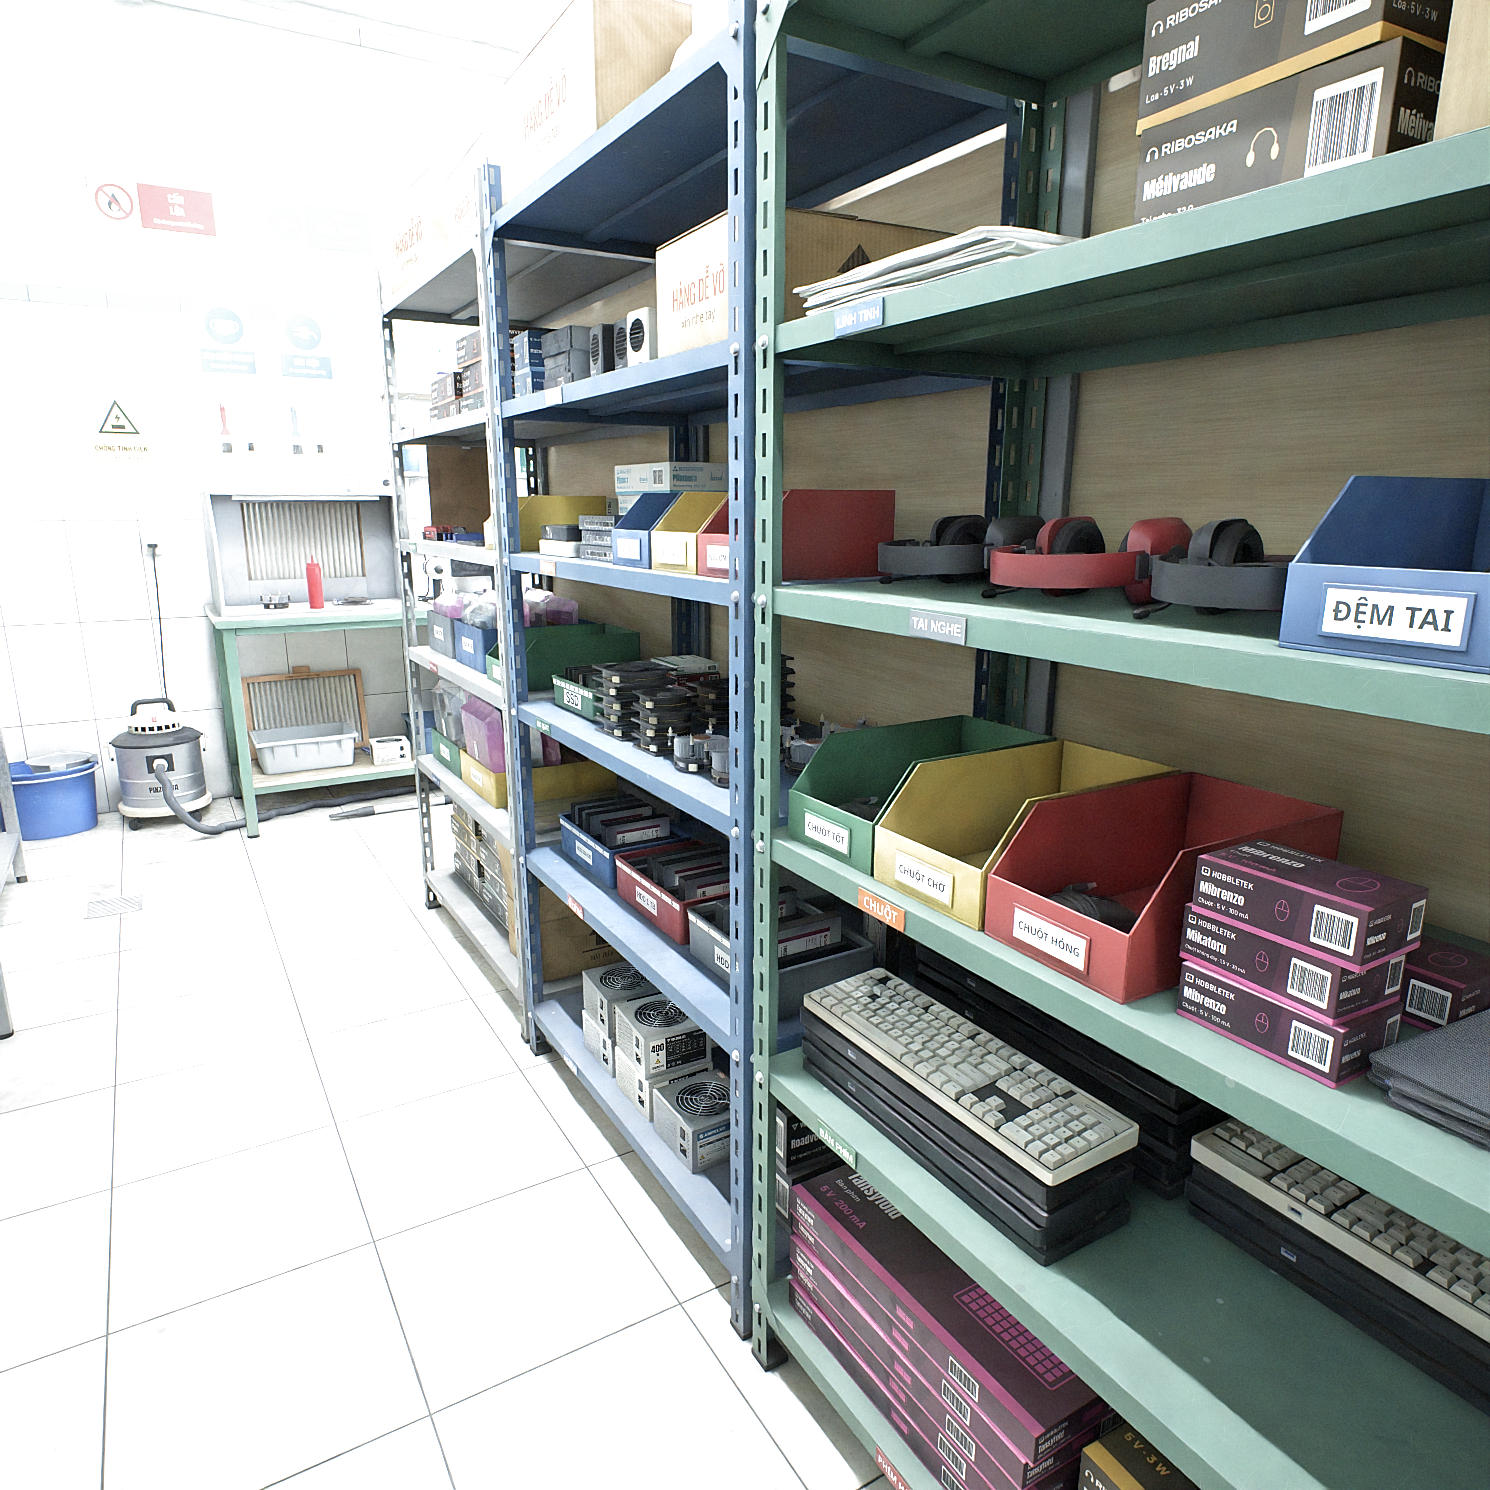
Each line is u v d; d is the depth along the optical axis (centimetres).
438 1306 161.3
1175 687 127.9
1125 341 124.9
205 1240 175.8
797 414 192.1
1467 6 58.3
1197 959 82.9
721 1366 150.1
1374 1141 67.7
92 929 304.6
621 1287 165.3
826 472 186.4
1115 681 135.9
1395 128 66.0
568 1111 213.2
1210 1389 88.2
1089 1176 103.8
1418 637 63.1
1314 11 68.8
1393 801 106.7
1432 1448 82.6
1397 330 100.9
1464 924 102.2
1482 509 80.1
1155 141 79.9
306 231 413.1
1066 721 144.1
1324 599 68.1
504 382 202.7
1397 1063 73.3
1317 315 105.0
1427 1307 89.2
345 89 410.4
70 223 374.4
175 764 396.6
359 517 424.7
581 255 221.7
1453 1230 62.8
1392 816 107.0
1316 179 62.2
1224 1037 80.9
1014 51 122.0
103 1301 162.3
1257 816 105.1
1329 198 61.7
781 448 122.2
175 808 376.8
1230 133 74.7
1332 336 104.0
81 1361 151.0
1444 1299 87.3
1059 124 130.1
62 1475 133.2
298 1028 247.0
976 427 152.3
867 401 169.9
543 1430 139.7
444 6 399.8
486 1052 236.2
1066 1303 97.6
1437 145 56.4
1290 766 116.1
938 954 141.9
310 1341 154.6
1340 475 107.3
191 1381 147.5
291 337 418.5
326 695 452.6
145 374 395.8
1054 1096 111.5
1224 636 77.7
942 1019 128.0
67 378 383.5
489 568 468.1
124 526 402.6
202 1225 179.5
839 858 120.7
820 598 113.4
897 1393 125.5
